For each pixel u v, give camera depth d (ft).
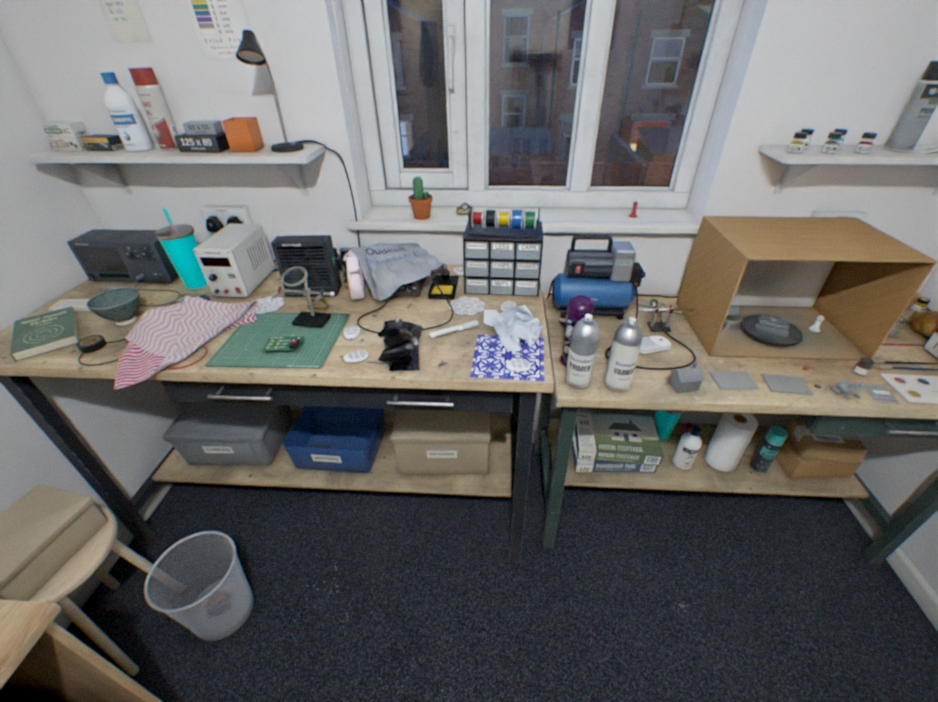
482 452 5.149
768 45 3.646
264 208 4.740
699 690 4.152
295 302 4.279
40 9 3.791
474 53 4.150
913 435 3.850
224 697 4.145
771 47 3.653
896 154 3.718
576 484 5.311
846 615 4.666
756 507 5.724
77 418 4.740
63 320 3.909
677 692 4.141
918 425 3.778
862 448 4.986
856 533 5.418
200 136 3.958
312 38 3.802
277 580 5.024
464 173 4.859
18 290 4.125
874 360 3.946
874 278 3.939
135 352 3.593
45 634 2.608
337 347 3.663
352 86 4.334
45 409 4.113
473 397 3.620
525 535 5.440
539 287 4.260
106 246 4.392
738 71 3.888
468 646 4.467
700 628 4.580
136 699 3.325
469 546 5.332
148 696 3.375
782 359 4.002
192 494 5.972
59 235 4.494
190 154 3.985
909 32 3.543
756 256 3.486
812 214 4.421
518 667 4.316
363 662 4.363
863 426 3.822
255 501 5.873
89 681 3.120
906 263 3.633
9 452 4.086
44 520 3.642
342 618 4.692
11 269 4.061
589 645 4.464
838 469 5.206
